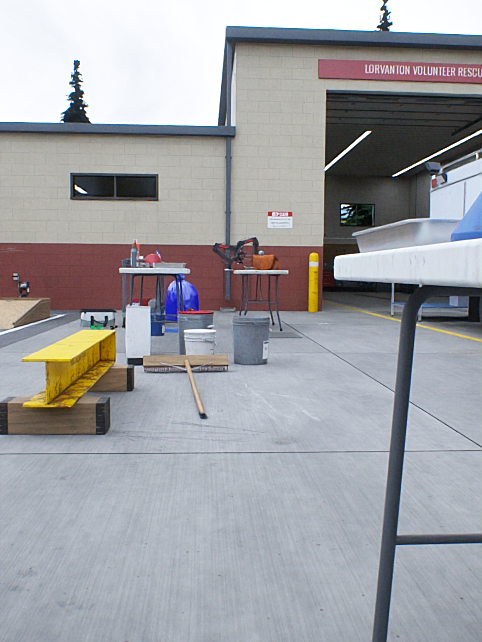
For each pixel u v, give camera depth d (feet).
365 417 10.224
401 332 3.452
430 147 63.191
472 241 1.907
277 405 11.093
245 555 5.179
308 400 11.556
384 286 83.140
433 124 52.041
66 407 8.924
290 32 36.896
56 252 37.894
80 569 4.900
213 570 4.910
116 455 7.971
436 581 4.759
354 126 54.588
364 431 9.312
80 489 6.709
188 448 8.325
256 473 7.312
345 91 38.446
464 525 5.834
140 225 38.063
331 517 6.007
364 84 38.193
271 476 7.209
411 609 4.356
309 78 37.973
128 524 5.792
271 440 8.765
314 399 11.653
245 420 9.941
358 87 38.186
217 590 4.599
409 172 78.868
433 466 7.634
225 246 27.233
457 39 37.498
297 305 39.003
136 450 8.205
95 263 38.081
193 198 38.124
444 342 21.694
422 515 6.072
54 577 4.765
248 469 7.459
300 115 38.113
